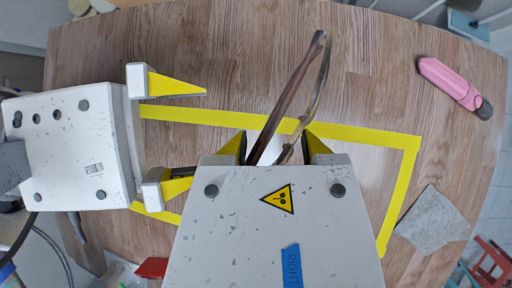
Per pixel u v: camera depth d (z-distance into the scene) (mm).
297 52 387
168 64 436
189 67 428
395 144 378
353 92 380
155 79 105
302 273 52
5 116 68
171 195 121
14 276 232
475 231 1066
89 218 570
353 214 65
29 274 666
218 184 81
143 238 530
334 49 373
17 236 89
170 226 502
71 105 81
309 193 74
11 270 231
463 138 342
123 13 437
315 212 67
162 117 457
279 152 423
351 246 56
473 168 344
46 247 824
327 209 68
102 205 95
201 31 412
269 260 56
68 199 88
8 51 536
